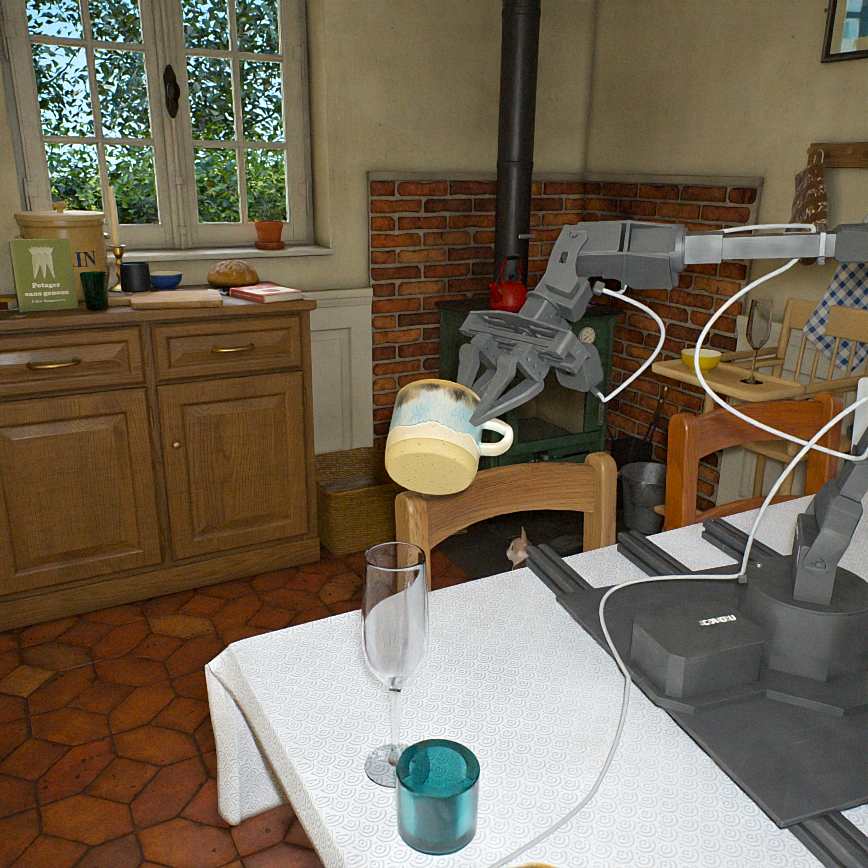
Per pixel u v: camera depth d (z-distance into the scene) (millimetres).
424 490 836
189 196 2902
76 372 2284
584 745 798
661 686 802
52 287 2277
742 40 2714
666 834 695
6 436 2242
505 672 910
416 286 3231
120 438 2388
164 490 2509
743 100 2741
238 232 3017
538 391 810
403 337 3265
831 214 2518
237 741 989
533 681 895
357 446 3305
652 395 3285
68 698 2105
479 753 785
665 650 790
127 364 2343
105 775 1845
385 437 3356
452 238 3248
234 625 2439
